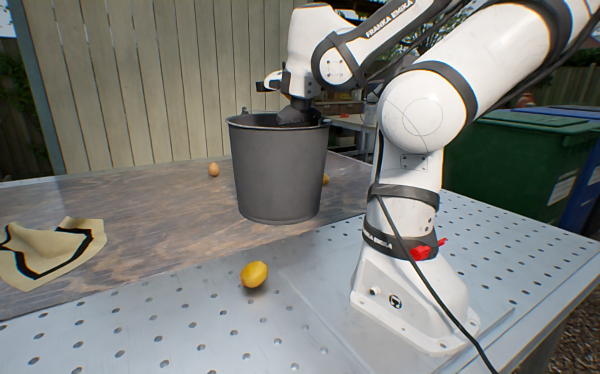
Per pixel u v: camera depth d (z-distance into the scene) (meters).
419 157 0.480
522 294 0.573
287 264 0.649
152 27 1.387
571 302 0.572
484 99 0.365
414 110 0.339
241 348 0.448
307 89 0.659
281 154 0.727
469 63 0.352
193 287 0.573
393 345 0.445
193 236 0.746
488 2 0.366
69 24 1.234
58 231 0.662
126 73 1.388
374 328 0.475
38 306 0.515
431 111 0.334
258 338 0.465
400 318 0.479
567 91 6.746
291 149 0.726
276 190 0.765
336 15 0.590
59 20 1.214
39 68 1.231
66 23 1.228
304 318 0.505
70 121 1.333
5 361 0.420
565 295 0.577
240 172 0.791
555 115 1.907
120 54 1.354
